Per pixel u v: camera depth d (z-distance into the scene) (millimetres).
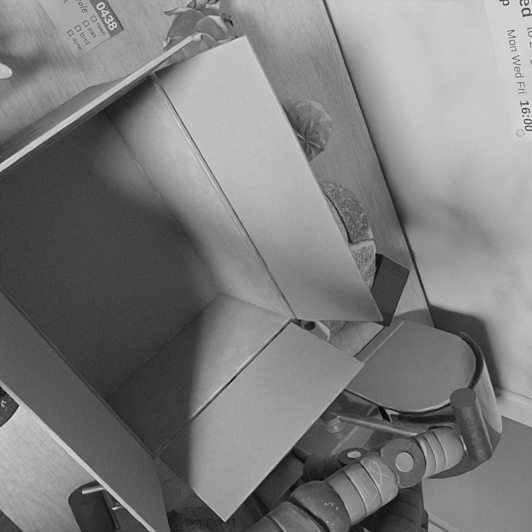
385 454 200
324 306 531
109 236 578
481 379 962
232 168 465
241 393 525
